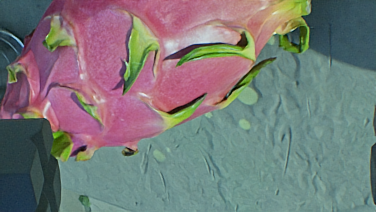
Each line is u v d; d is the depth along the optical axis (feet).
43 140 0.452
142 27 0.971
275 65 1.212
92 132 1.051
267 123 1.296
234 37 0.997
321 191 1.335
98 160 1.582
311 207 1.371
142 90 1.006
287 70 1.207
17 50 1.466
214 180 1.450
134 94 1.008
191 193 1.506
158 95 1.015
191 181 1.483
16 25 1.443
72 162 1.629
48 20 1.044
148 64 0.987
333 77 1.173
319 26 1.128
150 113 1.028
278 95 1.247
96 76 1.008
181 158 1.455
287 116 1.265
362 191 1.290
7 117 1.074
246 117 1.310
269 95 1.256
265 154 1.344
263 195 1.411
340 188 1.309
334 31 1.122
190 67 1.000
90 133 1.054
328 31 1.126
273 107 1.268
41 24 1.053
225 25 0.987
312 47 1.157
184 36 0.985
